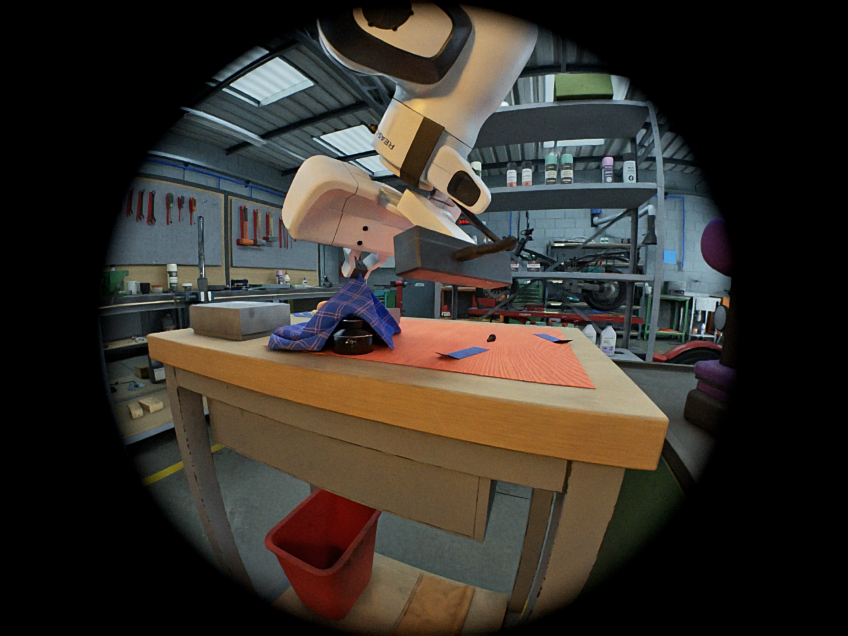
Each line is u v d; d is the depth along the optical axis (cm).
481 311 407.4
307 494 120.2
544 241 579.6
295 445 36.5
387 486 31.6
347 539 69.6
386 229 30.3
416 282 699.2
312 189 22.6
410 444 24.5
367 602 58.5
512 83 21.4
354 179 24.2
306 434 35.4
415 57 17.0
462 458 22.8
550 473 20.2
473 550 93.7
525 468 20.9
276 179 559.7
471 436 20.6
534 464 20.6
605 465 17.3
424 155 22.9
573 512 19.8
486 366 26.6
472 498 27.7
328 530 69.3
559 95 129.4
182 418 40.2
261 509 108.3
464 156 25.0
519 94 315.0
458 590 62.4
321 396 25.6
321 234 26.8
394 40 16.0
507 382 22.6
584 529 19.5
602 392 20.2
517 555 90.5
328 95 325.3
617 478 18.3
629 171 132.3
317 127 406.9
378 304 37.5
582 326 561.8
